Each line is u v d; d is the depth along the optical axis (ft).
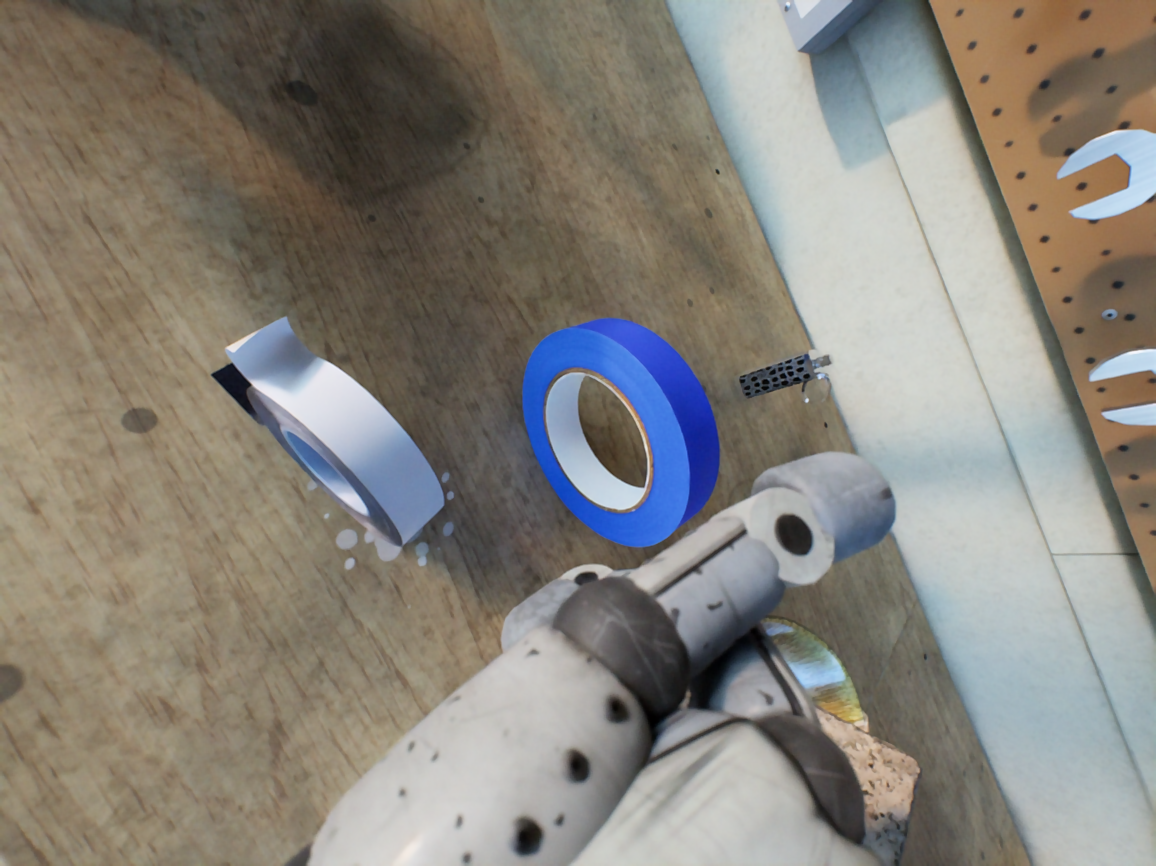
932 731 1.659
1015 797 1.948
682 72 1.594
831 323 1.746
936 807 1.571
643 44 1.492
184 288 0.679
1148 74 0.943
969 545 1.710
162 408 0.638
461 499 0.851
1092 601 1.494
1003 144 1.125
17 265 0.586
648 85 1.461
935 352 1.561
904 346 1.615
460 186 0.987
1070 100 1.027
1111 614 1.474
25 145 0.613
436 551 0.807
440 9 1.052
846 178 1.548
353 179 0.857
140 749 0.563
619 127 1.335
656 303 1.272
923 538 1.810
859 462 0.243
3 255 0.581
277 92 0.810
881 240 1.547
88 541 0.573
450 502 0.838
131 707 0.565
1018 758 1.879
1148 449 1.148
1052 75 1.031
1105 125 1.006
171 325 0.662
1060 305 1.161
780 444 1.477
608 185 1.258
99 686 0.554
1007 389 1.441
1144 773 1.573
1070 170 0.956
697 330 1.352
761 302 1.585
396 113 0.935
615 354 0.678
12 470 0.549
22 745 0.513
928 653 1.760
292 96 0.824
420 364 0.858
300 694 0.661
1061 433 1.394
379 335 0.826
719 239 1.515
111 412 0.608
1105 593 1.465
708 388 1.327
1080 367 1.178
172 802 0.569
